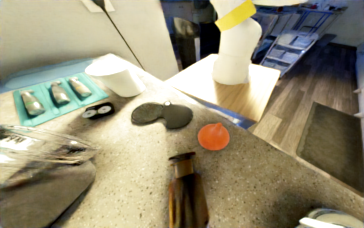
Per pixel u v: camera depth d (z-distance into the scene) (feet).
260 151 0.607
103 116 0.708
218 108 1.194
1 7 0.772
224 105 1.133
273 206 0.451
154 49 1.769
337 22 9.284
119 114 0.741
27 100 0.722
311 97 4.914
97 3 1.000
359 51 8.520
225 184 0.496
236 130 0.693
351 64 7.638
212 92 1.272
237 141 0.642
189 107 0.786
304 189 0.495
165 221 0.409
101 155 0.558
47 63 1.084
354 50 9.813
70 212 0.414
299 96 4.927
